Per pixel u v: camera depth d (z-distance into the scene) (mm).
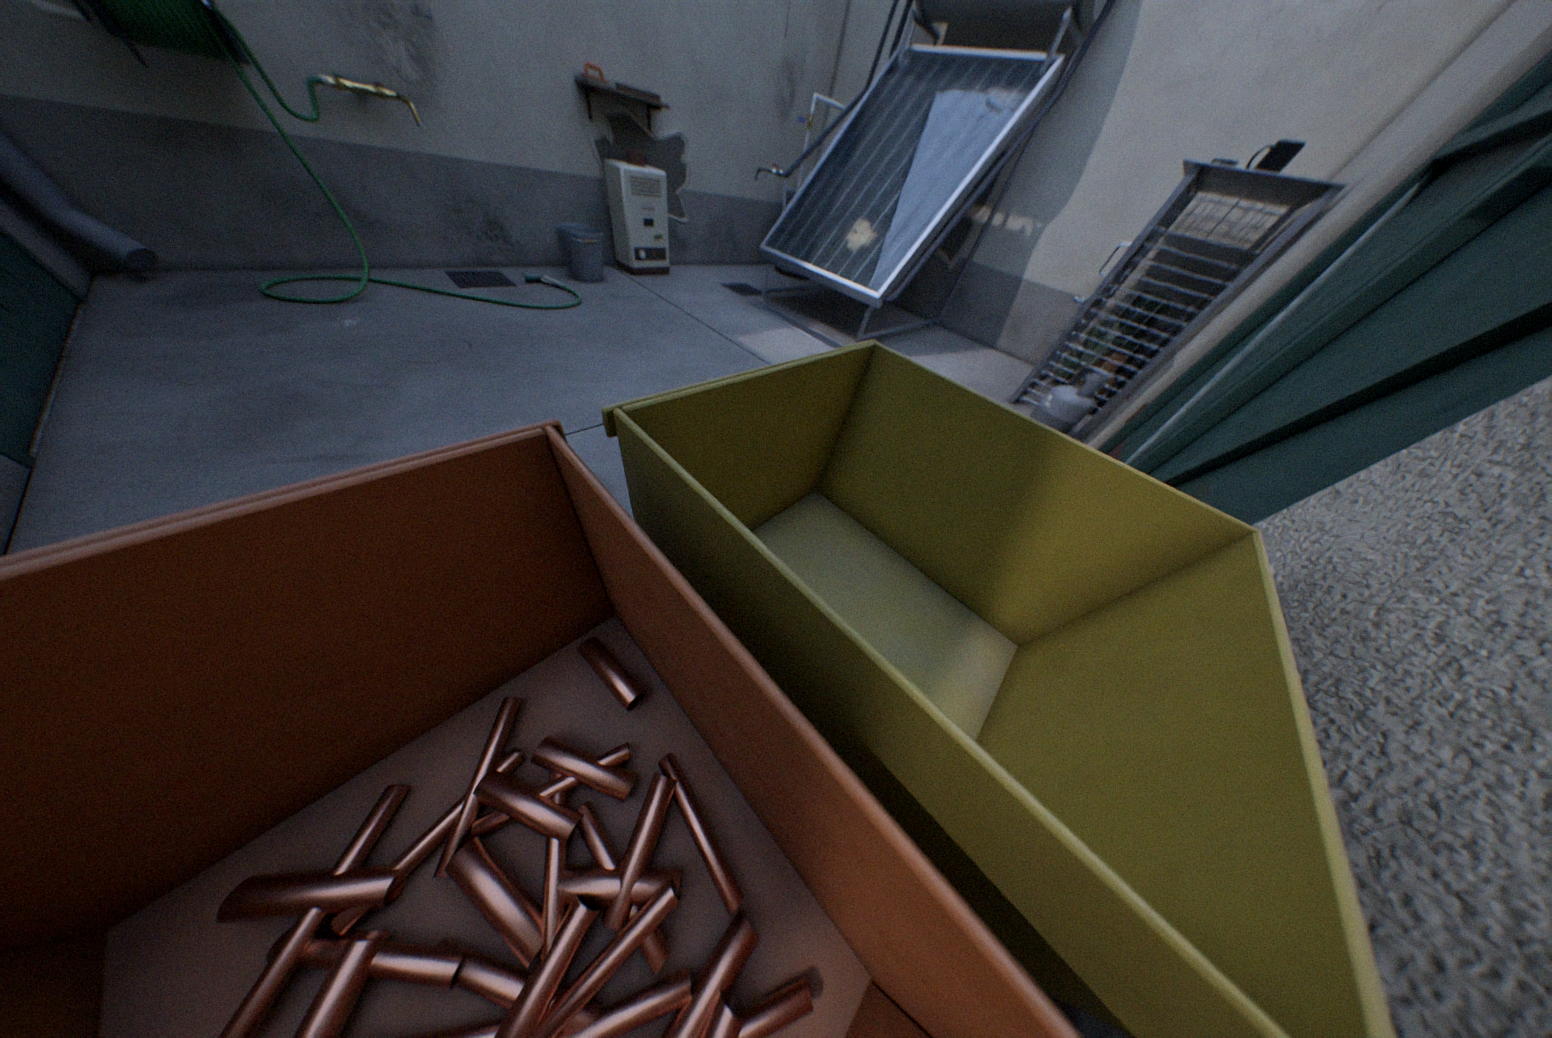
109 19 959
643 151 2129
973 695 413
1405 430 378
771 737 150
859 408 480
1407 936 128
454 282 1751
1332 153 1506
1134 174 1884
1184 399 1142
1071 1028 87
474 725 312
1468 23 1249
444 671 271
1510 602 169
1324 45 1426
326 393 1043
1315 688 207
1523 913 115
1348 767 172
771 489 481
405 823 265
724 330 1953
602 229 2236
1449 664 170
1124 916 109
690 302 2171
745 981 243
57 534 656
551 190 1959
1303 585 261
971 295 2629
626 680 332
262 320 1239
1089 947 128
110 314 1115
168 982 206
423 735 301
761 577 185
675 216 2481
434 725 303
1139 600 326
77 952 200
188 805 199
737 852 286
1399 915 133
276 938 222
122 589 130
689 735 336
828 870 190
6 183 1055
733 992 239
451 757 295
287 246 1503
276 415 950
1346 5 1368
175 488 758
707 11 1939
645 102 1905
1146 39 1690
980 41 2056
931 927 114
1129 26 1706
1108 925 116
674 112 2116
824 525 564
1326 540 273
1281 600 266
